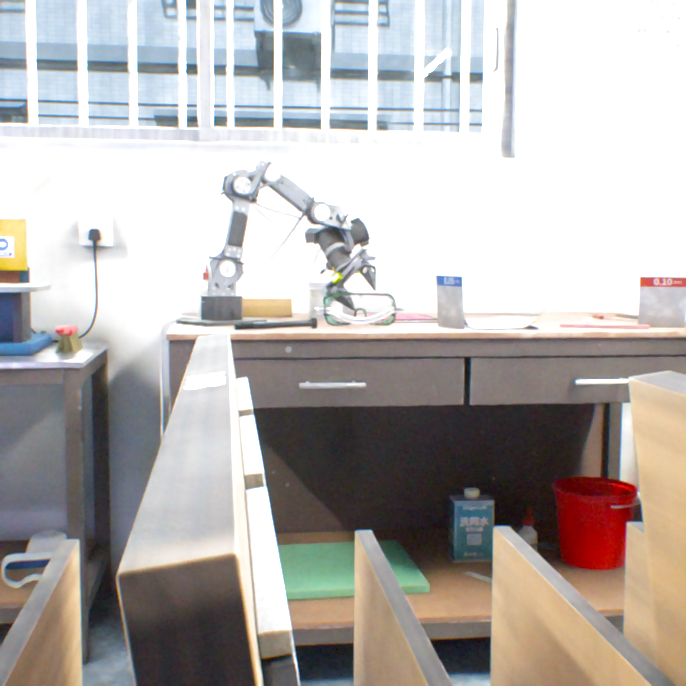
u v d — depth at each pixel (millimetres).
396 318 2334
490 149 2801
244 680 140
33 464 2669
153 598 137
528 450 2811
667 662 367
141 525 160
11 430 2652
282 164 2679
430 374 2059
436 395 2065
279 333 2001
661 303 2200
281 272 2707
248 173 2199
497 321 2191
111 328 2661
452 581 2341
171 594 137
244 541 183
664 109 2805
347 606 2169
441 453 2778
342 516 2758
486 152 2800
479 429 2786
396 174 2722
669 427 334
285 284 2711
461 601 2205
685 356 2131
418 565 2460
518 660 525
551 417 2810
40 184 2601
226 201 2669
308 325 2110
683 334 2115
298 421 2715
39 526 2687
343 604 2182
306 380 2026
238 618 139
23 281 2372
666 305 2199
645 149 2809
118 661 2241
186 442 227
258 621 172
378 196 2722
